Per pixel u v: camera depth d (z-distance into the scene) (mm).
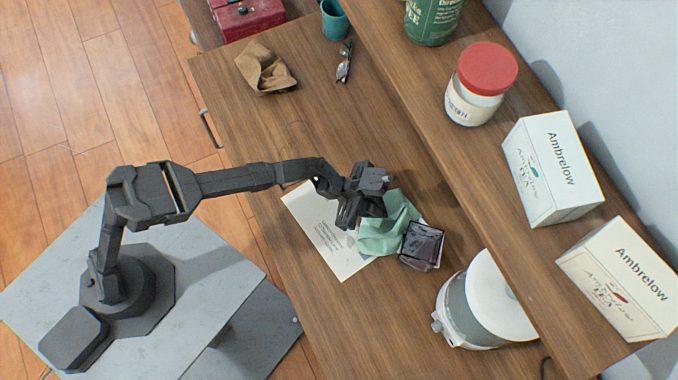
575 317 636
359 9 813
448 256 1084
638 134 633
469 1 824
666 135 593
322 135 1187
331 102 1221
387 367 997
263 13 1488
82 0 2405
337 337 1017
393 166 1161
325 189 929
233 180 816
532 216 670
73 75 2246
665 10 527
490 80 641
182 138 2138
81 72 2252
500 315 782
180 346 1014
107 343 1005
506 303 786
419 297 1050
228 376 1776
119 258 996
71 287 1054
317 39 1291
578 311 639
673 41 533
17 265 1921
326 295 1048
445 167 711
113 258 831
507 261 662
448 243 1095
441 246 1092
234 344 1817
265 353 1808
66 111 2176
